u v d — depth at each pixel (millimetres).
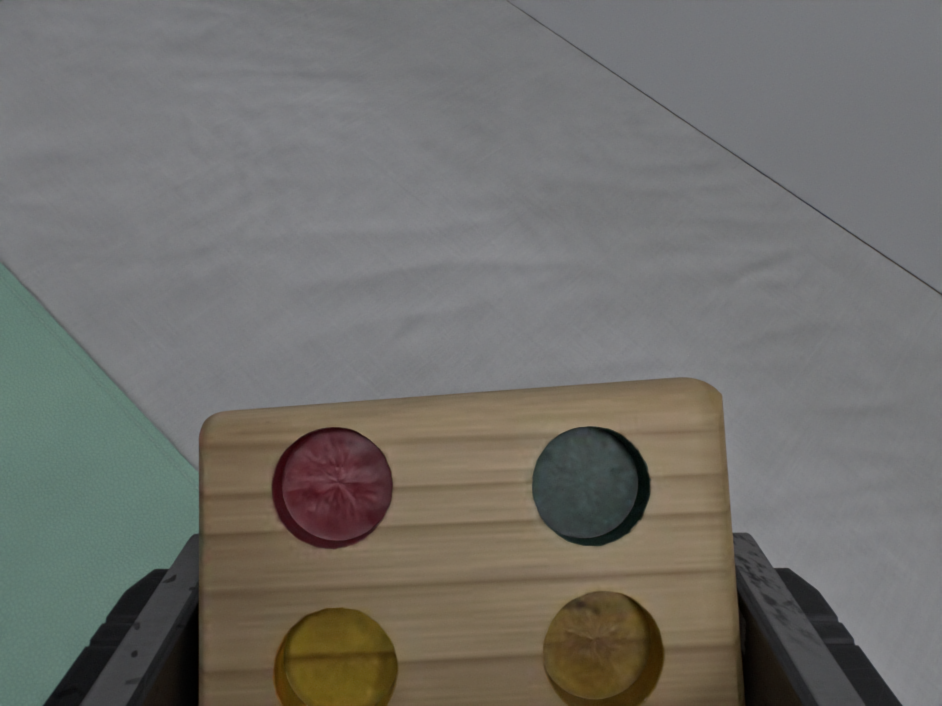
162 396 274
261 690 83
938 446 329
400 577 85
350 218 340
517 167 381
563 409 89
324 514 91
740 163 418
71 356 272
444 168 371
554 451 93
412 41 425
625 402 90
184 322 293
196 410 273
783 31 361
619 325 334
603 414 89
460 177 369
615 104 427
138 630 83
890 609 280
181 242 315
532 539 86
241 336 294
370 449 92
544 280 341
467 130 390
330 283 317
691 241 374
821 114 373
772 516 293
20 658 215
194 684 87
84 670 82
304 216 336
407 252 335
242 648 84
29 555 231
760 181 412
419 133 382
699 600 86
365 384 292
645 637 91
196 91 369
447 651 85
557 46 449
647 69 427
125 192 324
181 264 309
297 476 91
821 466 311
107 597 229
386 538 86
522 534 86
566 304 335
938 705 262
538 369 312
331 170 355
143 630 83
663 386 92
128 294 296
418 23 436
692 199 392
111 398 265
